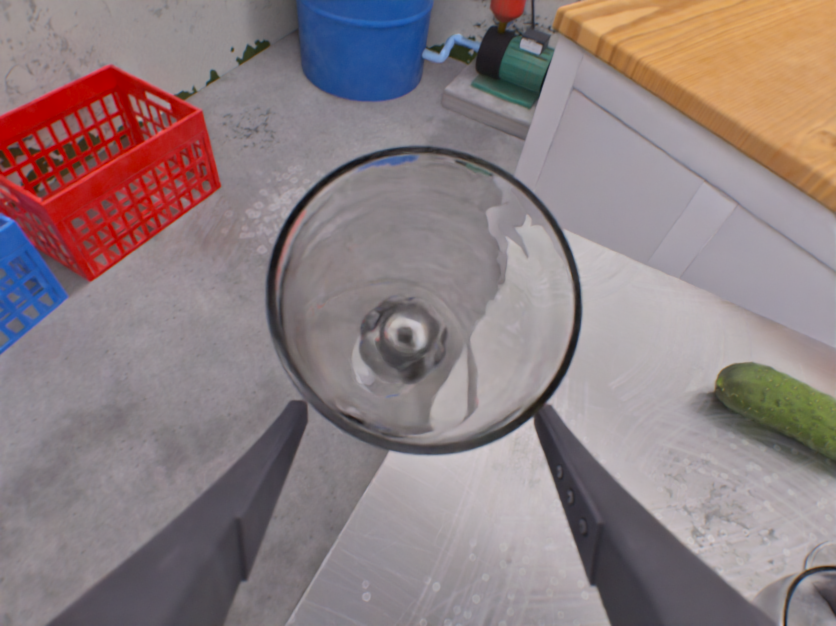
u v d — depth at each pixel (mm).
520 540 389
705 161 643
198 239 1563
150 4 1656
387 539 378
